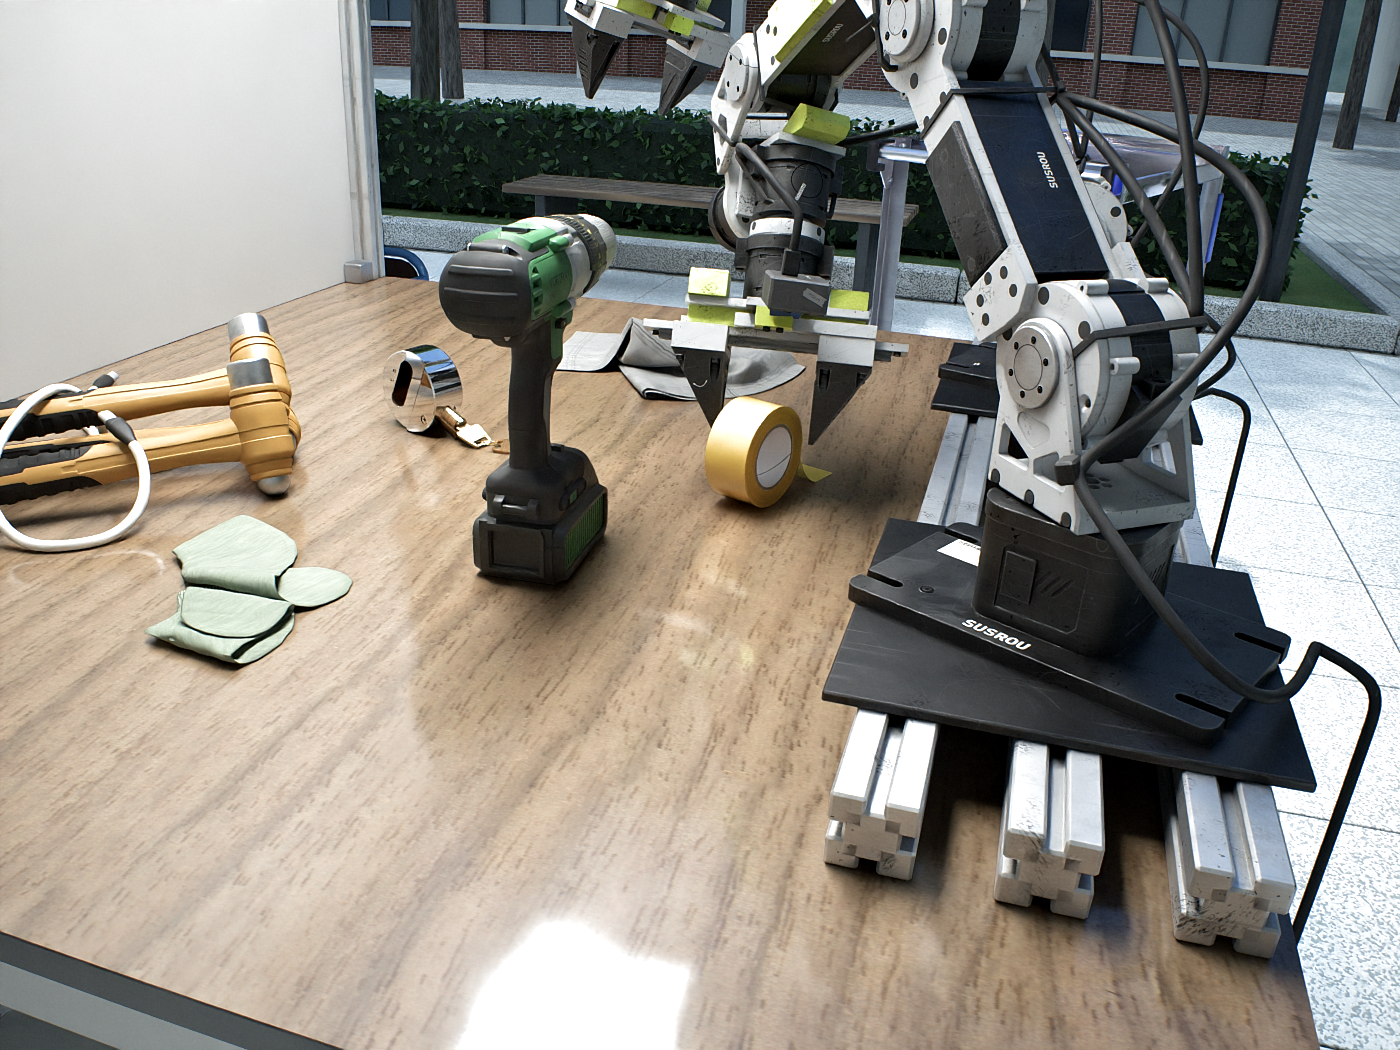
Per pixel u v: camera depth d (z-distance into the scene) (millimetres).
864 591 628
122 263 1148
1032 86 629
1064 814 487
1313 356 4629
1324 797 1862
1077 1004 433
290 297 1430
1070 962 453
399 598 716
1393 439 3658
